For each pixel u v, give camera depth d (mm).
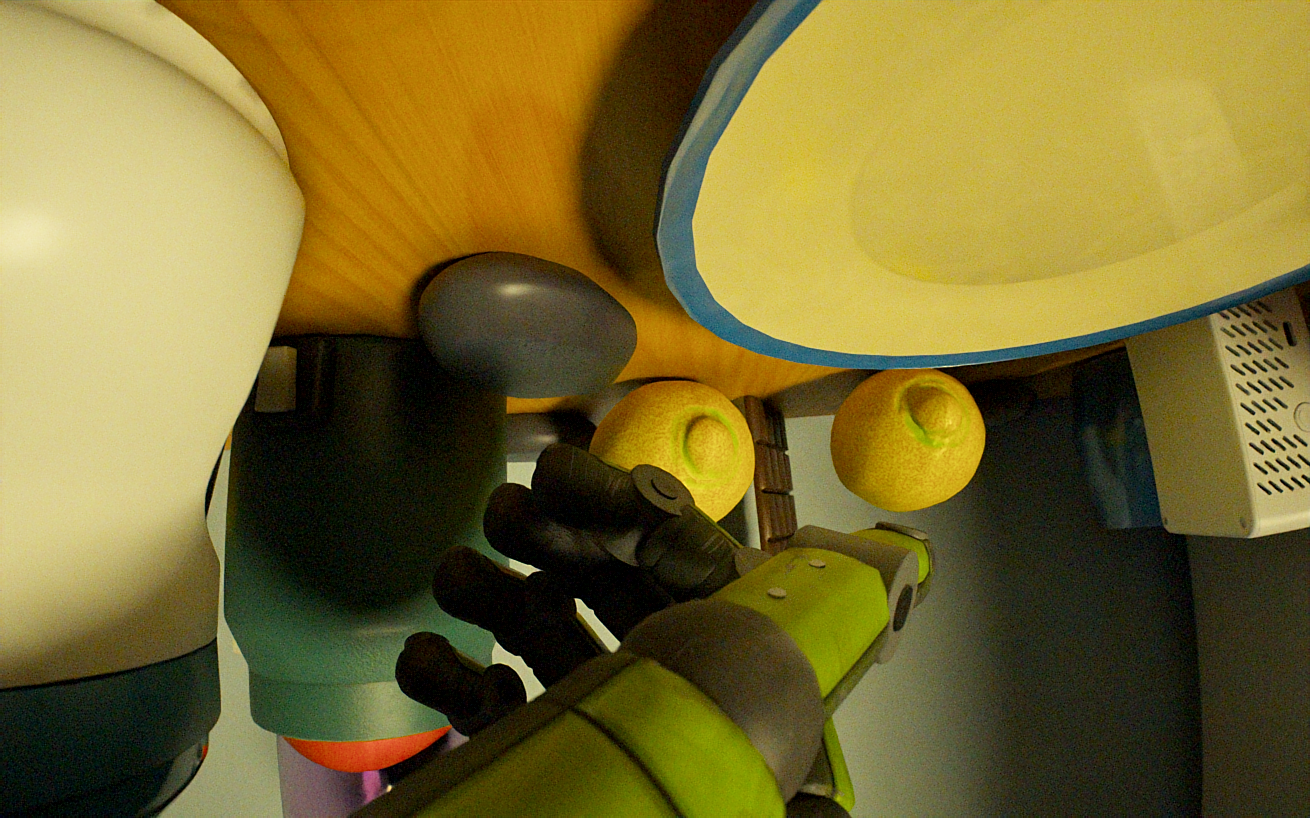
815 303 146
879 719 355
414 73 75
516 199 112
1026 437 402
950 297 158
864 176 100
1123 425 243
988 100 79
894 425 232
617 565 108
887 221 117
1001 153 92
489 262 121
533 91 83
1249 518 135
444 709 96
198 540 58
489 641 193
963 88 76
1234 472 142
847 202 110
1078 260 137
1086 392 269
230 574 158
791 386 292
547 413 316
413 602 162
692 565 94
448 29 68
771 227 106
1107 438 252
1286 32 54
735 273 119
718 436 218
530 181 106
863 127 83
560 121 90
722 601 54
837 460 268
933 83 76
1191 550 352
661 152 101
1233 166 89
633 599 105
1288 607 261
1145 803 325
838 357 177
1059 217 115
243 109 62
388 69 74
